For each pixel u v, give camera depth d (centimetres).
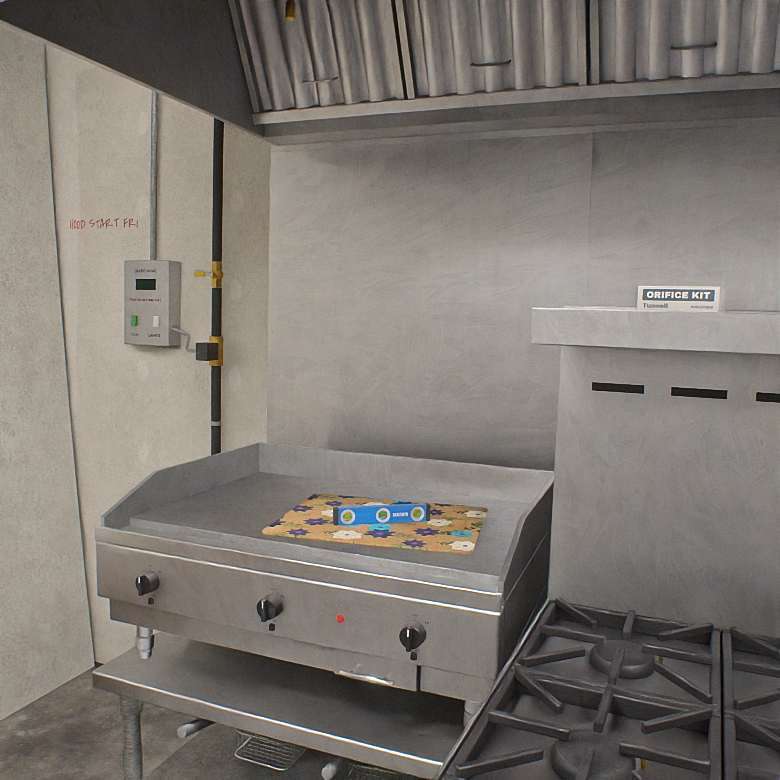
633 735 94.4
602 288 204.2
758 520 118.6
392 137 222.5
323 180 232.6
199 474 191.1
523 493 190.7
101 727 240.3
